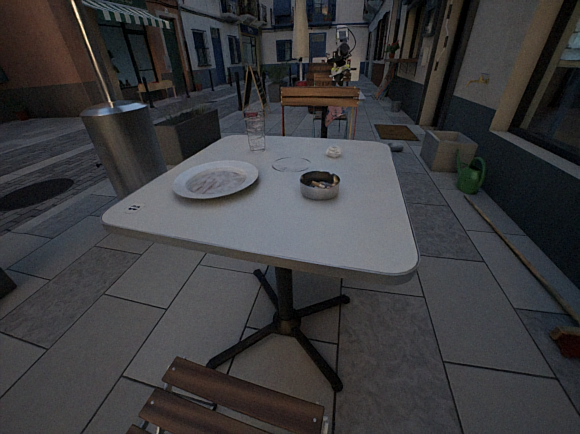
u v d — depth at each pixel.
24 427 0.707
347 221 0.411
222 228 0.406
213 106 6.172
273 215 0.434
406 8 5.158
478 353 0.873
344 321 1.022
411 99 4.357
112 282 1.236
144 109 1.453
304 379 0.833
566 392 0.743
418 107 3.753
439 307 1.054
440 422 0.705
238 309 1.090
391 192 0.492
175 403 0.412
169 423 0.385
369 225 0.399
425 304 1.071
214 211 0.452
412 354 0.888
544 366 0.816
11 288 1.186
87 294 1.169
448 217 1.644
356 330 0.984
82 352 0.919
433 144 2.289
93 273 1.293
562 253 1.191
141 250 1.452
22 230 1.672
